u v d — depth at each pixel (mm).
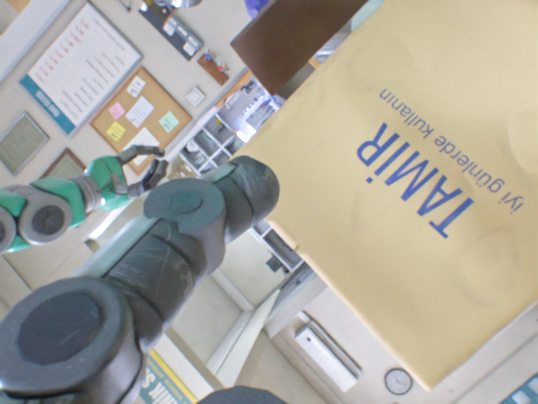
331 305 4241
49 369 51
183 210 77
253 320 3705
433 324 221
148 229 73
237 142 4223
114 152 1996
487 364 3958
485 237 220
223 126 4389
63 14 2053
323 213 245
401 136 237
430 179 230
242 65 1878
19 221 446
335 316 4233
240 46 251
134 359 62
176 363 1930
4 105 2114
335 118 249
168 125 1932
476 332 214
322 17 276
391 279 230
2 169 2114
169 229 73
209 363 2981
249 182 89
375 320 230
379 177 239
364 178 241
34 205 454
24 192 476
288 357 4252
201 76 1915
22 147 2087
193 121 1917
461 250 222
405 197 233
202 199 81
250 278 4405
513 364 3796
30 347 52
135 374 64
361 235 238
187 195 81
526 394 3033
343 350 4216
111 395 59
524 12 224
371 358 4163
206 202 80
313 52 298
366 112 244
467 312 217
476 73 229
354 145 244
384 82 244
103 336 55
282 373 3870
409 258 228
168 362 1938
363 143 242
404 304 227
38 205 459
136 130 1964
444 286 222
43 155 2070
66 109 2033
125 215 3916
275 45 269
